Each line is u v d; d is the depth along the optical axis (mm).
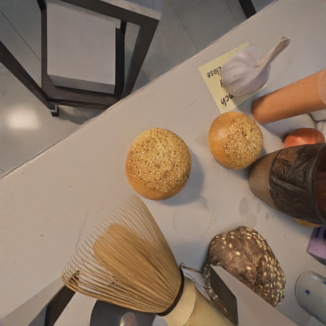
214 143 193
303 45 279
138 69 485
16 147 873
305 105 180
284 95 194
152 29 341
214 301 199
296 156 171
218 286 101
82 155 162
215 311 108
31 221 147
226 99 223
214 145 194
